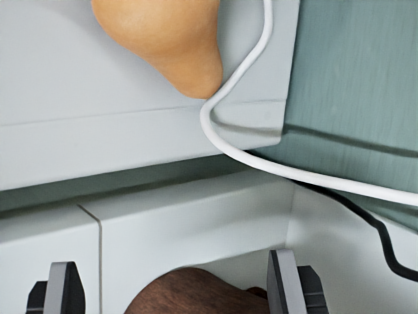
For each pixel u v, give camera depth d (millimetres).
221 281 394
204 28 274
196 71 308
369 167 426
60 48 281
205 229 409
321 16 437
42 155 294
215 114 379
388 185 416
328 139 451
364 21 408
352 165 438
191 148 374
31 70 273
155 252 380
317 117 456
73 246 328
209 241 416
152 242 375
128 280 369
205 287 374
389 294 414
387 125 408
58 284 147
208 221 408
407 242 396
